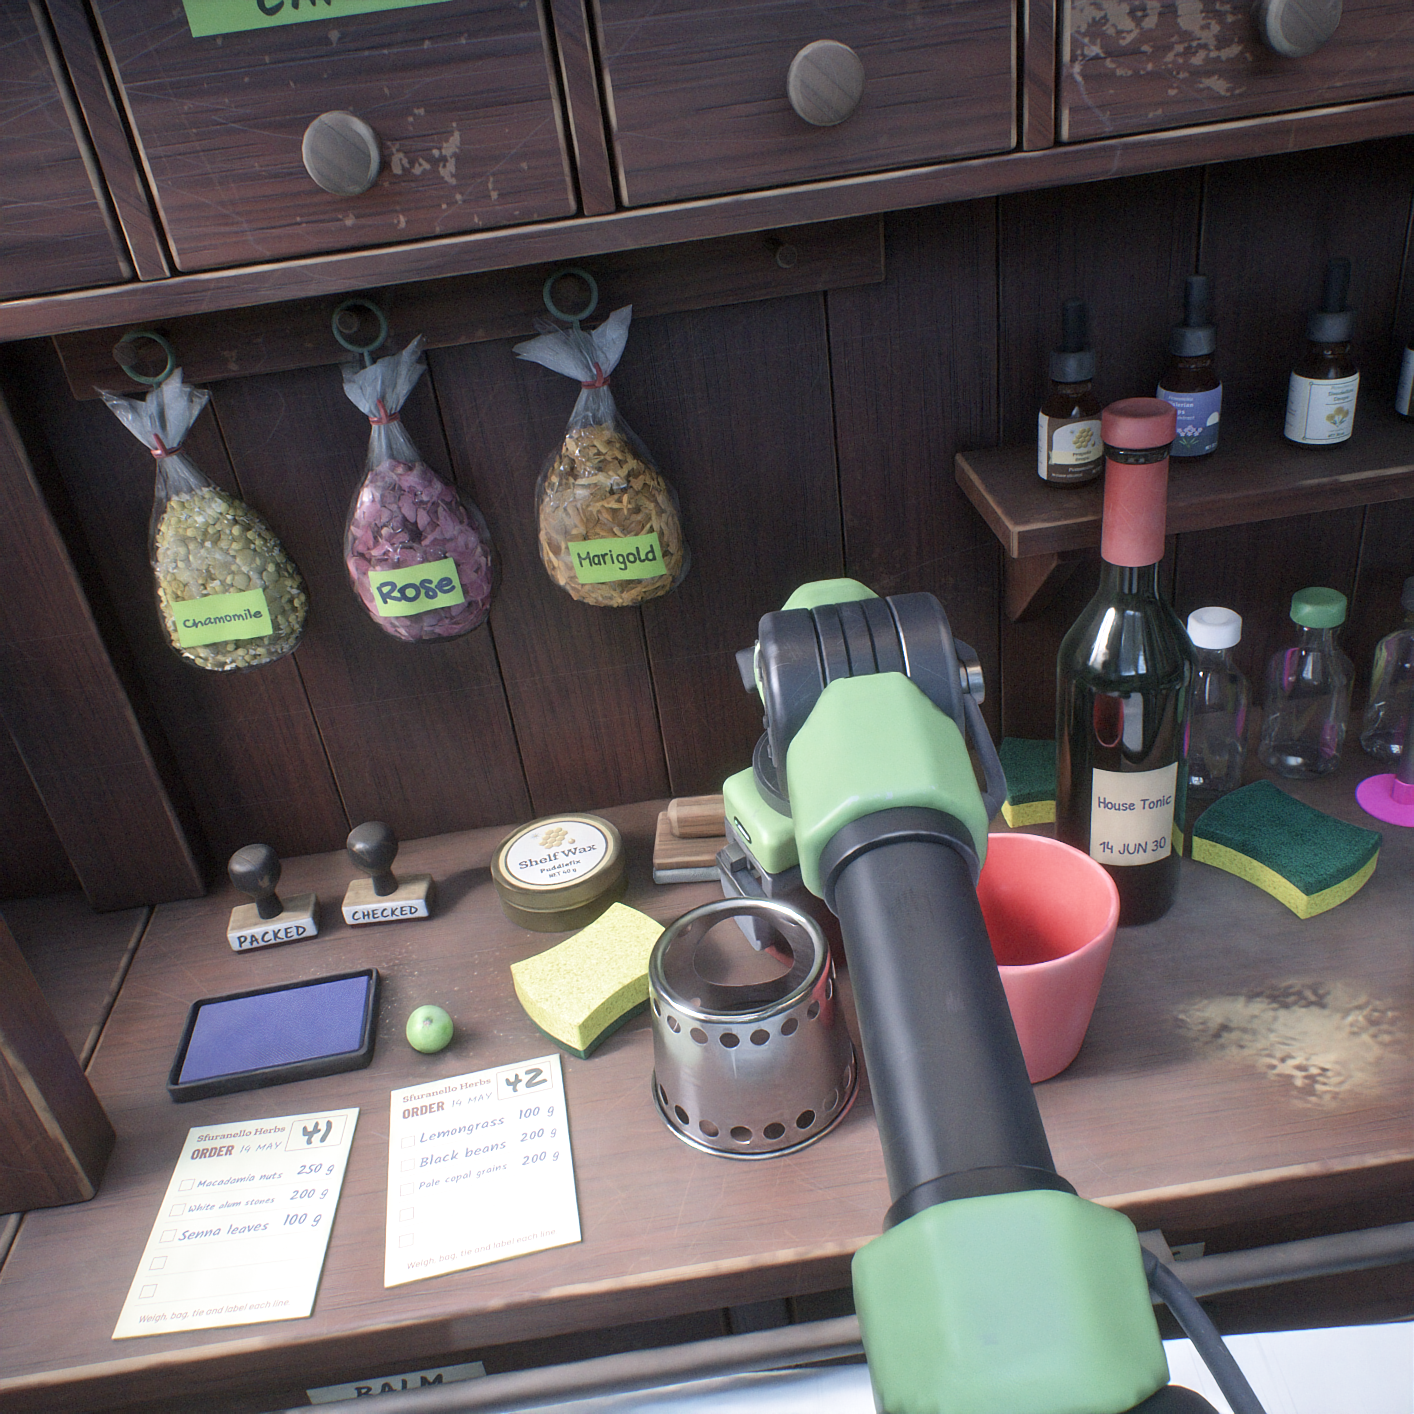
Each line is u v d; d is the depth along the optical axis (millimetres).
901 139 483
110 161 461
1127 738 691
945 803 371
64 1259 650
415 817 918
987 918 715
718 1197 634
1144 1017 700
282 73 453
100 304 485
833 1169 640
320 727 874
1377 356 814
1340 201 762
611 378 774
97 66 446
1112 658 678
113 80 455
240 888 814
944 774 376
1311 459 740
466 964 804
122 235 478
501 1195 648
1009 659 900
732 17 458
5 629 782
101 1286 634
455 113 464
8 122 452
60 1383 596
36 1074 641
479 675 865
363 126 437
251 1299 614
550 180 479
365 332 730
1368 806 824
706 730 905
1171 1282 289
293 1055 739
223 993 789
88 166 462
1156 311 786
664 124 473
